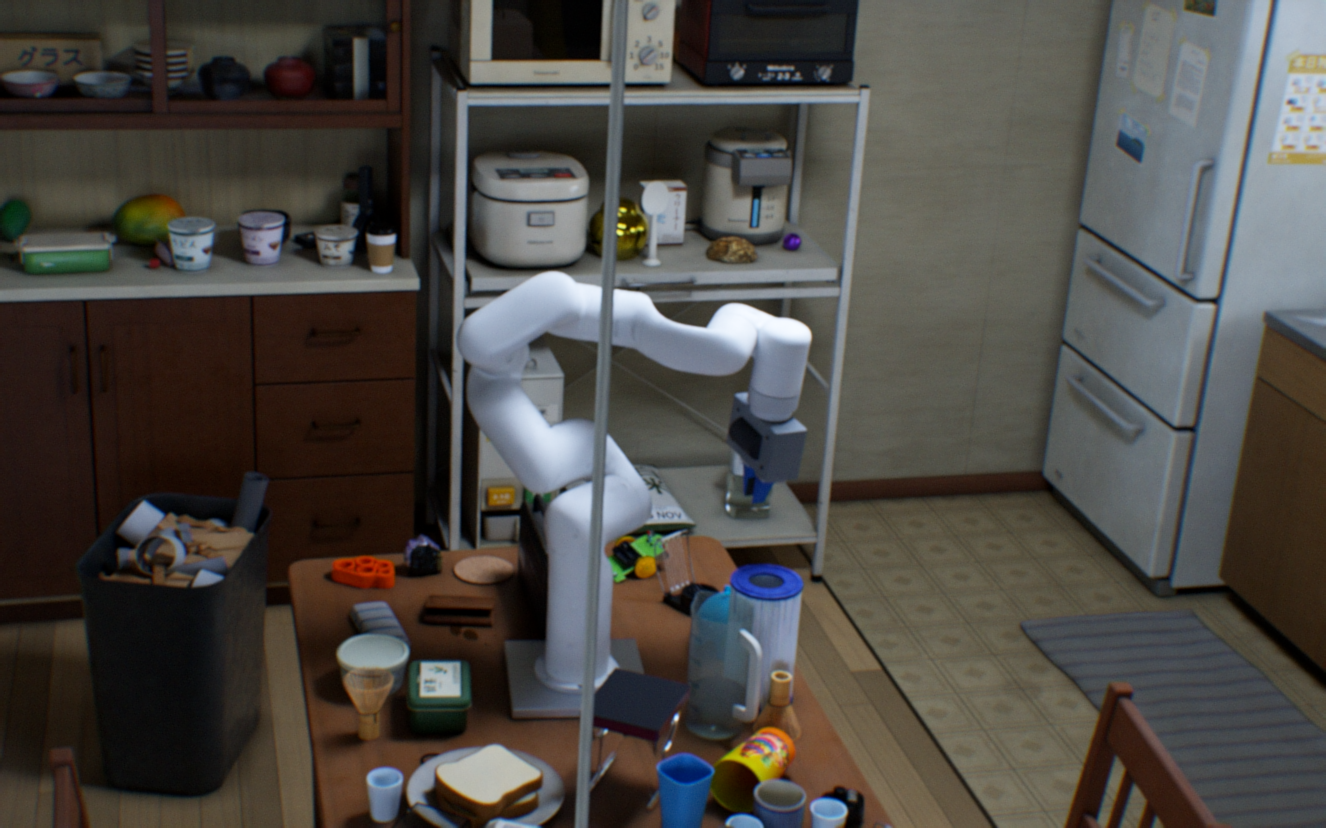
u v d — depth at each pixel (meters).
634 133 4.677
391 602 3.126
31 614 4.385
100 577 3.647
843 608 4.618
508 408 2.824
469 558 3.275
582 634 2.830
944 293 5.029
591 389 4.912
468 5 4.075
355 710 2.813
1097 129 4.873
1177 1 4.473
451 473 4.414
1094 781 2.826
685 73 4.367
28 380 4.119
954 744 4.072
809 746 2.775
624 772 2.691
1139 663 4.425
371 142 4.529
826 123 4.776
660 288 4.847
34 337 4.086
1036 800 3.892
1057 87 4.876
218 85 4.187
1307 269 4.469
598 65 4.149
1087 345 4.970
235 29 4.363
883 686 4.283
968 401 5.169
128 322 4.119
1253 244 4.413
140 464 4.245
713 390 4.989
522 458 2.806
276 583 4.451
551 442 2.813
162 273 4.176
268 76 4.228
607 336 0.291
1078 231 4.997
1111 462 4.869
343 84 4.300
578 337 2.857
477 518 4.484
